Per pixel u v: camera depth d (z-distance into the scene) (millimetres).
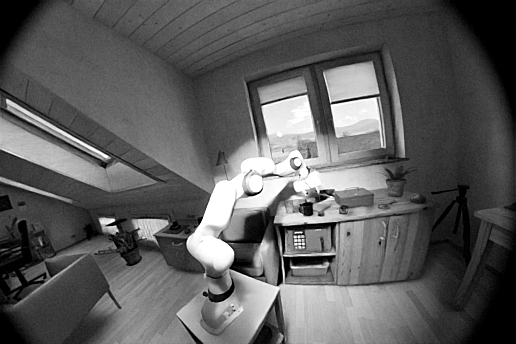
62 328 531
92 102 540
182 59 1071
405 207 707
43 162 947
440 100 760
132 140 761
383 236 786
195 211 1826
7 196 1686
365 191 925
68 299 645
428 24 632
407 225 718
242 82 1280
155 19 631
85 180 1330
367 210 822
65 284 668
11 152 705
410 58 770
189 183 1296
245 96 1305
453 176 836
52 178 1256
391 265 798
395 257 779
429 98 793
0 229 1507
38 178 1260
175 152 1109
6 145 670
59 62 383
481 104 537
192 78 1399
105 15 489
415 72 785
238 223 1299
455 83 676
